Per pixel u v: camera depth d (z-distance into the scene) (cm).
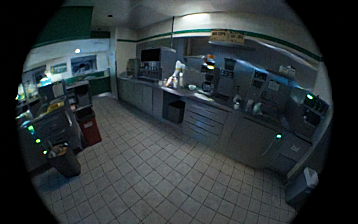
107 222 56.7
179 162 150.4
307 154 63.5
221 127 148.1
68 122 100.9
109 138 177.4
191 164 148.0
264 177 113.6
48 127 73.8
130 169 128.3
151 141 187.3
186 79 246.9
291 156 84.9
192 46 193.0
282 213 49.2
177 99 259.5
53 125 80.5
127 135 193.7
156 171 132.2
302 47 63.4
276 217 49.0
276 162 103.0
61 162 71.0
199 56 186.6
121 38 265.9
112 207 74.6
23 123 38.4
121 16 167.4
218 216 75.7
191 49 196.0
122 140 178.9
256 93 137.7
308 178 43.1
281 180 98.0
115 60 288.0
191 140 199.6
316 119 50.8
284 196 70.7
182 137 206.0
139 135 198.5
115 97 373.4
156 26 238.6
